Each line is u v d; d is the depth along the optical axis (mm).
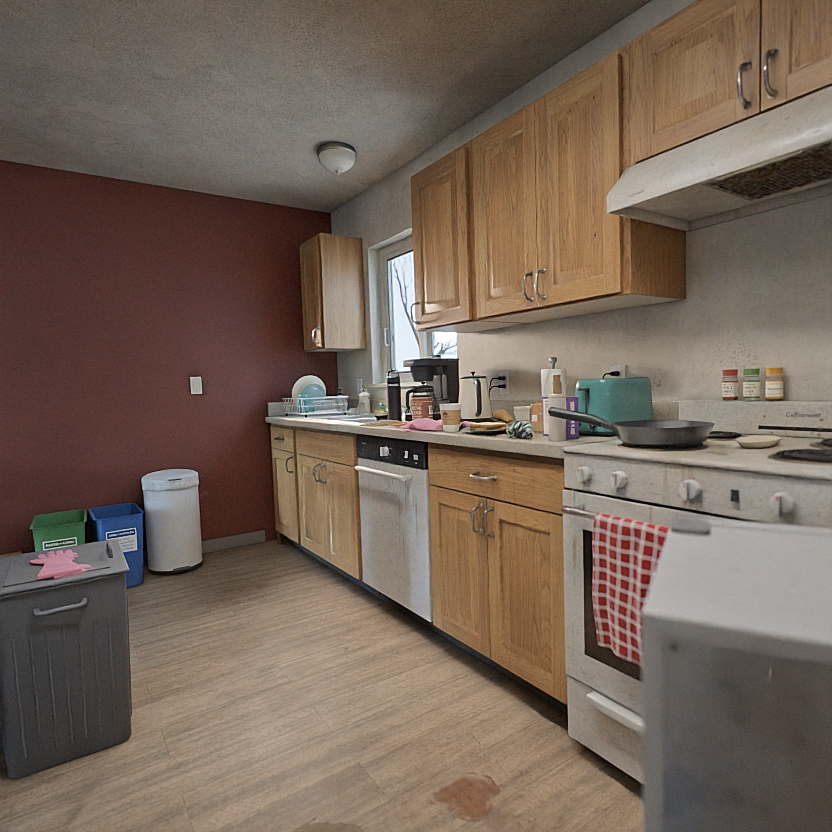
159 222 3499
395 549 2467
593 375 2238
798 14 1285
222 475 3776
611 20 2027
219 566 3426
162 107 2538
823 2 1239
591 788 1466
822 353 1569
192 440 3657
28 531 3168
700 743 556
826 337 1558
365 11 1934
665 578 670
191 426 3651
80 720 1650
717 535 842
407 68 2291
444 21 2001
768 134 1262
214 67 2238
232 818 1404
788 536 825
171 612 2734
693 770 561
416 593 2342
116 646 1692
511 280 2126
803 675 509
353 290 3752
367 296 3770
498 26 2040
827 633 516
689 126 1509
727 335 1785
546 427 1849
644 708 581
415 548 2325
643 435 1403
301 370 4073
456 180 2376
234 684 2044
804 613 560
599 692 1497
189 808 1443
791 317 1628
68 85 2332
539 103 1949
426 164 3101
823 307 1560
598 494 1504
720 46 1431
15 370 3108
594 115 1766
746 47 1377
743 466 1142
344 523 2887
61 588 1601
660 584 651
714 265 1806
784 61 1310
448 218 2429
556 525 1643
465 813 1394
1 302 3062
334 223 4121
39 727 1589
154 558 3294
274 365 3956
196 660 2236
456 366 2791
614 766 1546
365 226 3730
